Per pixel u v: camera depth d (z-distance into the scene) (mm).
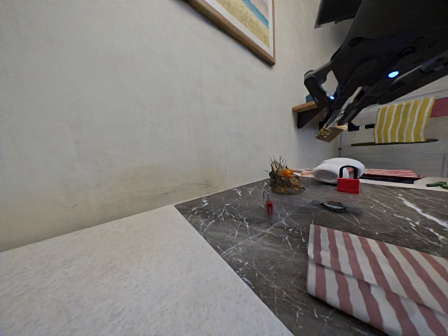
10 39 164
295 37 656
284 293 98
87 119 212
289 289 101
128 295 103
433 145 1100
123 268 128
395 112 844
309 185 390
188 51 311
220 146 393
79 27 200
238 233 174
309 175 545
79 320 88
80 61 203
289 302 92
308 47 769
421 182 370
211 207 263
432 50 103
